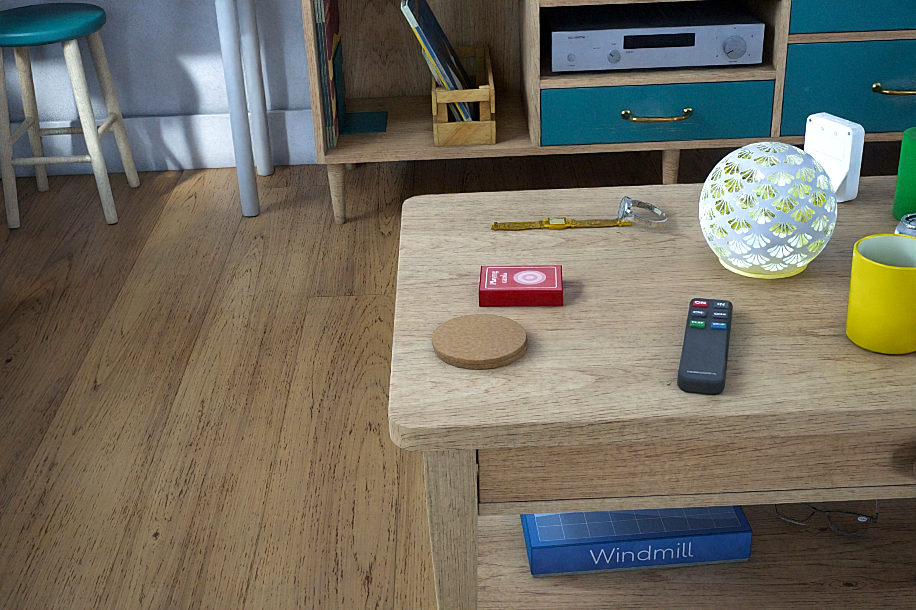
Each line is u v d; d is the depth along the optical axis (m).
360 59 2.781
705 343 1.154
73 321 2.221
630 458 1.143
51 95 2.845
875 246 1.175
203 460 1.796
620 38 2.389
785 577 1.317
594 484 1.157
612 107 2.436
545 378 1.139
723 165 1.300
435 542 1.173
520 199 1.539
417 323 1.248
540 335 1.214
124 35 2.780
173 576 1.559
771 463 1.148
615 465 1.147
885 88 2.424
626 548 1.320
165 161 2.907
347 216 2.615
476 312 1.265
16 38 2.415
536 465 1.145
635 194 1.539
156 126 2.865
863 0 2.340
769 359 1.153
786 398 1.089
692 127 2.458
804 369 1.134
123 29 2.773
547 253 1.389
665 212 1.483
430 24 2.566
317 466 1.770
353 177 2.826
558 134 2.461
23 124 2.673
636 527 1.335
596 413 1.080
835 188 1.463
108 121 2.667
